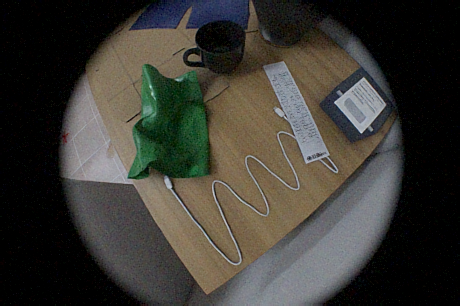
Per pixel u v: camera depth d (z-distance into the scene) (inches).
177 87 13.73
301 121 13.23
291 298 9.81
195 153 12.46
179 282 21.84
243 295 13.83
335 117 12.60
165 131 12.33
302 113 13.39
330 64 14.54
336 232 13.14
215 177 12.43
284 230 11.49
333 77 14.19
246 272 17.76
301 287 10.23
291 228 11.51
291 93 13.82
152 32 15.85
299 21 10.59
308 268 11.65
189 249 11.33
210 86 14.01
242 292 14.42
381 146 18.50
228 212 11.86
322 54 14.82
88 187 18.20
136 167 11.51
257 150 12.81
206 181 12.38
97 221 16.28
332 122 13.20
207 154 12.35
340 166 12.39
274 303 10.39
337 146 12.75
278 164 12.54
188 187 12.31
